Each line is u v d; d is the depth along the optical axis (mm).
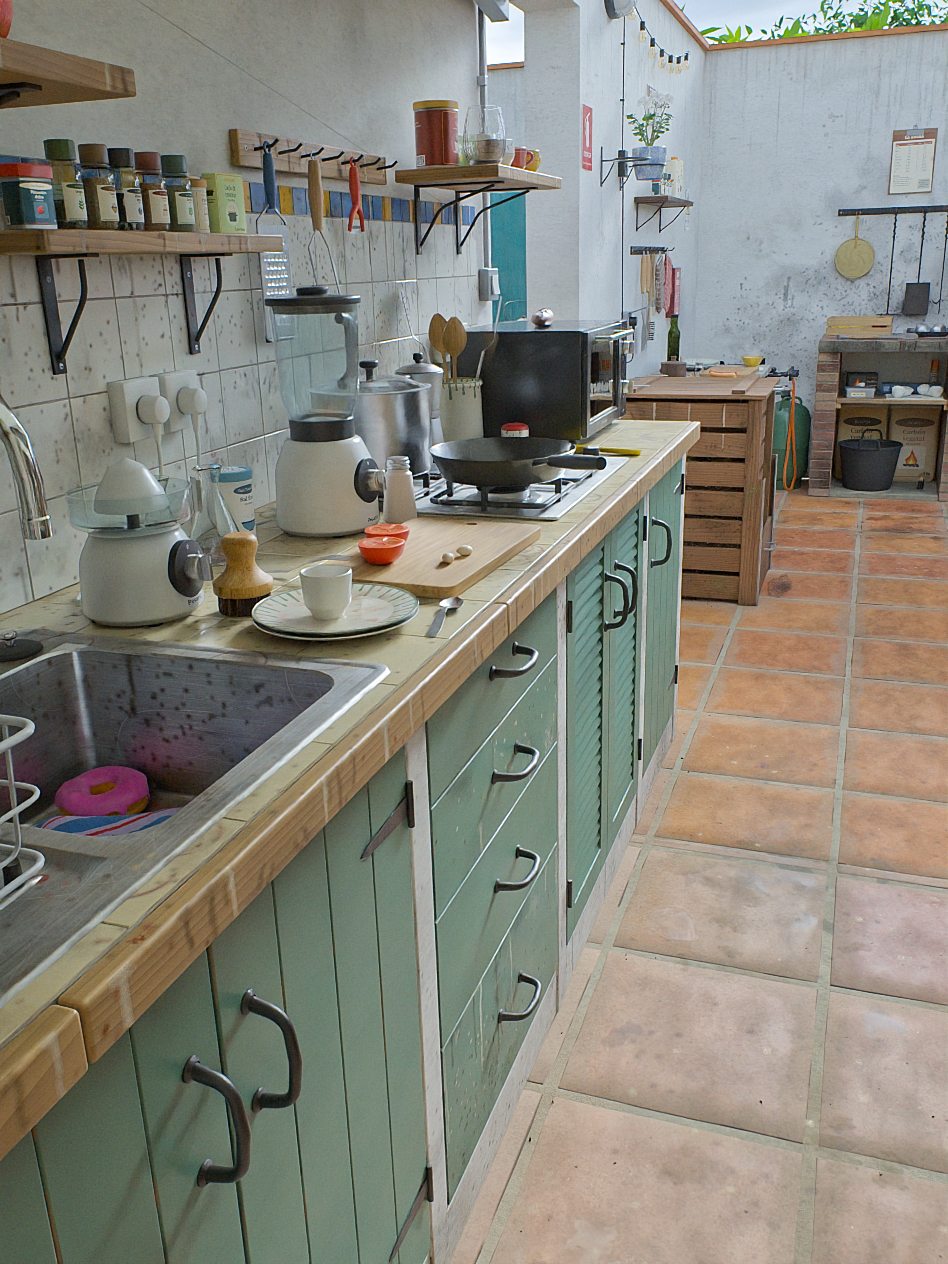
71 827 1107
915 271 6124
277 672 1175
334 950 1055
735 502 4183
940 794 2763
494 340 2426
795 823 2642
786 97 6067
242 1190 919
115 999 673
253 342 1898
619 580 2061
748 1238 1531
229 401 1842
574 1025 1969
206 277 1749
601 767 2187
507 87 6538
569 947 2058
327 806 933
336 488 1702
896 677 3527
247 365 1889
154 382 1600
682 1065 1862
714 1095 1793
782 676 3563
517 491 1908
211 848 815
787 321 6428
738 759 2985
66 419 1470
